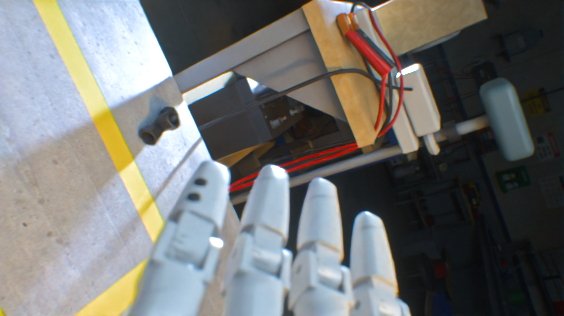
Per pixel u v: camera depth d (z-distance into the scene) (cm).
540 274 423.6
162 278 8.2
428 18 123.1
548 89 436.0
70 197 50.0
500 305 345.2
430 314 399.2
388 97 91.3
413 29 125.5
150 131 61.7
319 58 74.9
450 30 122.1
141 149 62.5
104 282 50.5
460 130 94.1
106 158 56.3
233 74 136.2
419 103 90.9
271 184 12.5
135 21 70.4
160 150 66.1
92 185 53.1
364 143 74.5
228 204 77.8
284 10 358.0
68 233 48.4
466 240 522.0
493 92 85.8
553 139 449.6
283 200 12.2
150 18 189.7
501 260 449.5
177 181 67.3
